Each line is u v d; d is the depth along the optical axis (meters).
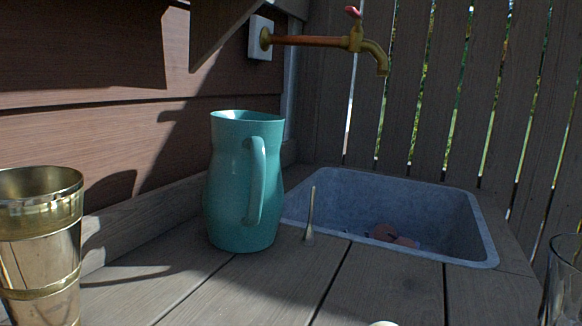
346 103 1.077
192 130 0.633
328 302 0.396
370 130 1.068
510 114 0.916
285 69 0.968
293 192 0.753
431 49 0.956
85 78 0.406
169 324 0.337
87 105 0.425
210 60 0.645
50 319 0.258
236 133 0.440
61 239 0.248
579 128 0.856
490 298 0.421
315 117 0.999
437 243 0.915
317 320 0.364
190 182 0.566
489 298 0.421
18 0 0.316
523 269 0.498
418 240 0.933
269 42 0.758
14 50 0.321
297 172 0.924
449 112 0.974
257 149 0.412
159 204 0.504
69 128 0.405
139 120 0.512
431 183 0.917
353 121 1.081
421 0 0.937
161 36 0.519
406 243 0.805
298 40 0.731
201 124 0.657
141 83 0.494
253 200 0.423
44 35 0.349
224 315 0.359
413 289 0.434
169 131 0.576
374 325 0.304
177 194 0.540
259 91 0.845
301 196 0.787
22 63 0.331
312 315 0.375
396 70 1.003
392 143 1.052
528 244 0.965
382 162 1.075
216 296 0.389
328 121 1.111
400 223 0.944
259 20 0.732
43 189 0.293
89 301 0.355
